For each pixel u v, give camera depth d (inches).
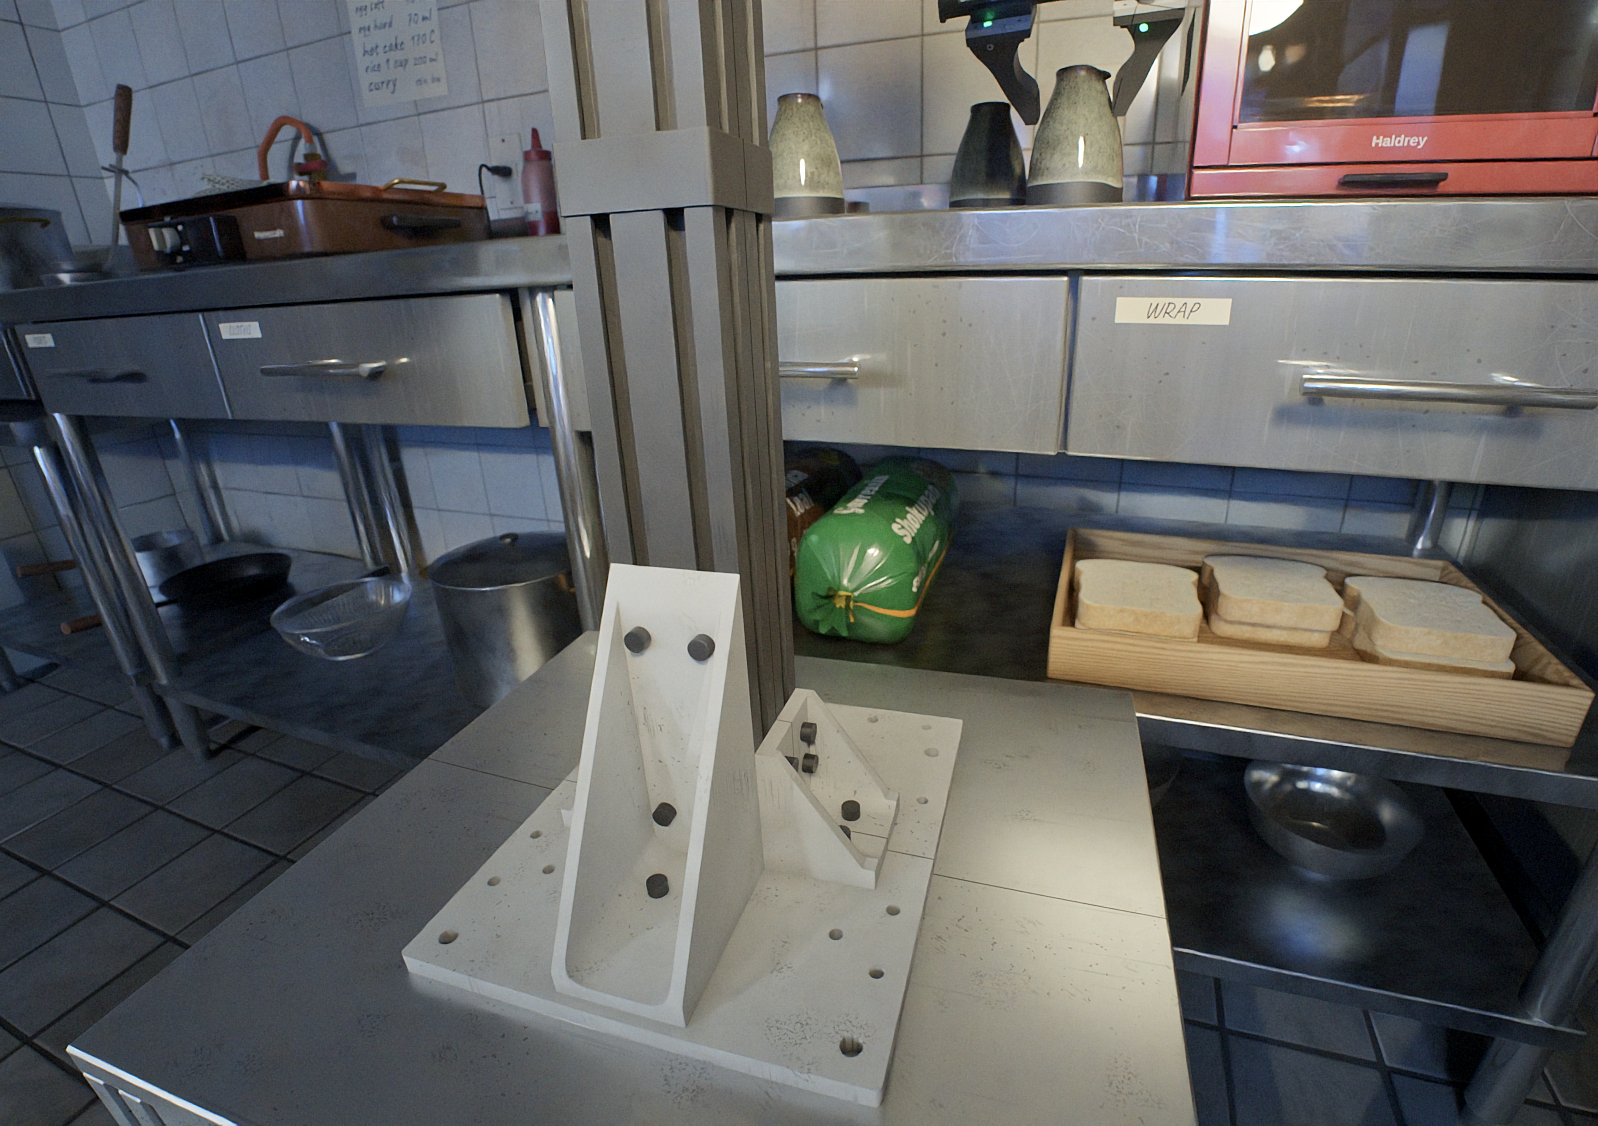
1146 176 35.77
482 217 40.51
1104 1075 10.48
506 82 45.93
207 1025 11.36
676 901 13.05
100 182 61.99
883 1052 10.59
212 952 12.71
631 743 13.10
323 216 31.94
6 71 54.98
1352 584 26.52
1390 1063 27.51
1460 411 16.77
